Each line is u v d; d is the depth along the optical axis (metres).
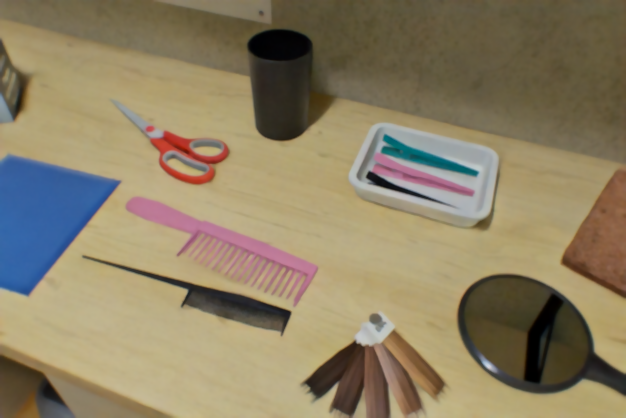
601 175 0.598
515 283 0.475
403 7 0.587
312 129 0.648
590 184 0.587
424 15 0.585
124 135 0.633
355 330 0.449
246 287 0.479
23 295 0.468
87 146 0.617
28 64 0.743
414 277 0.491
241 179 0.582
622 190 0.567
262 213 0.545
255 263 0.499
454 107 0.648
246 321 0.454
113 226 0.528
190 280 0.483
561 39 0.548
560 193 0.575
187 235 0.522
